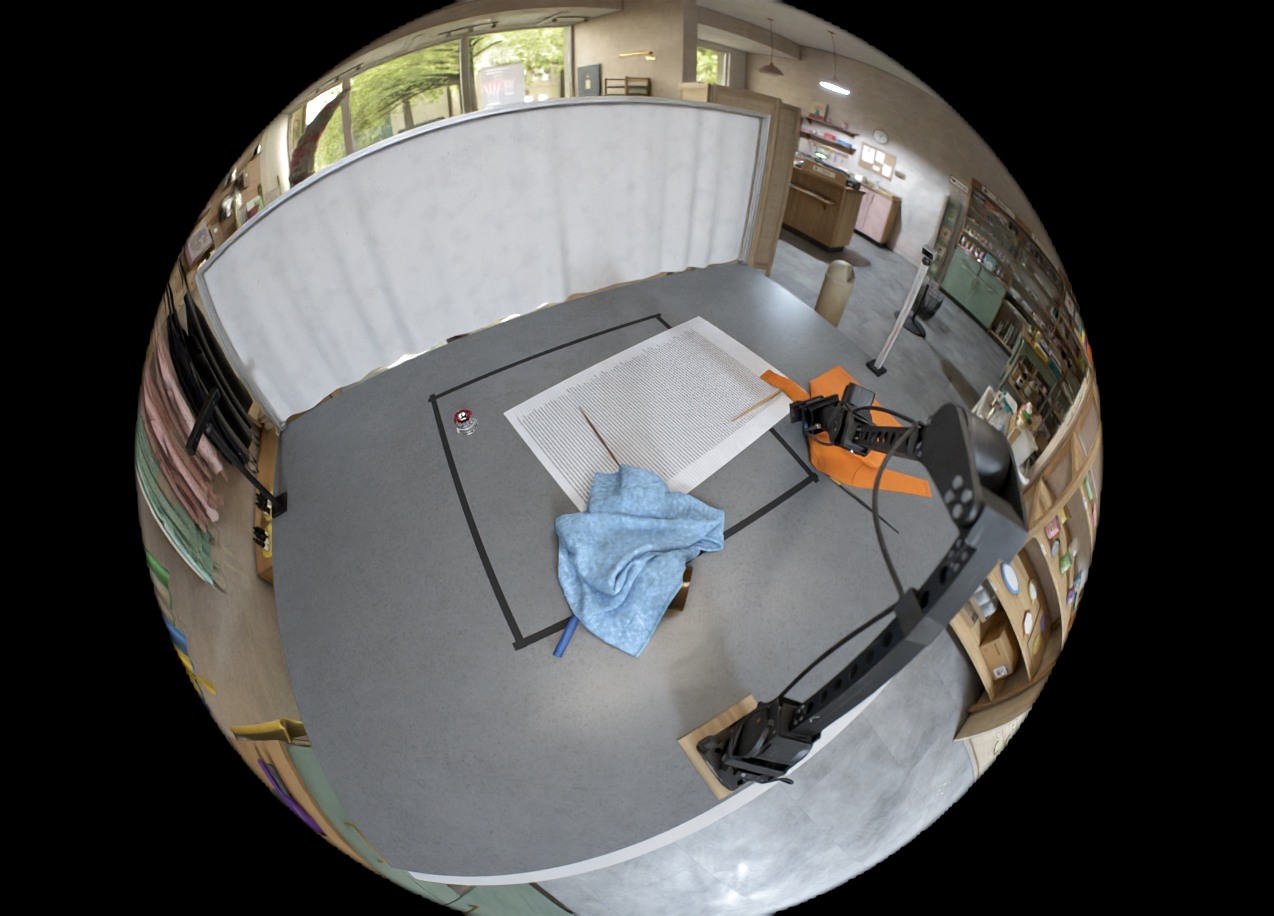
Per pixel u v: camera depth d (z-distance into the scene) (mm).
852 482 758
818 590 623
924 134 2155
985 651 915
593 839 366
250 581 945
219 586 654
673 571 568
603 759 463
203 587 585
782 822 836
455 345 1036
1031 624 653
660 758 463
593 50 2573
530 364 974
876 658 243
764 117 824
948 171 2296
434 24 968
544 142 722
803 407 734
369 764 398
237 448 1028
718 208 1138
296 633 529
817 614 596
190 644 326
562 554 648
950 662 1129
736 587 636
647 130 801
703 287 1219
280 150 1469
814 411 742
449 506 729
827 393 921
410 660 542
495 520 713
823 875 499
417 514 716
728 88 1354
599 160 836
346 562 641
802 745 303
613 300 1156
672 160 925
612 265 1156
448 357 1004
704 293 1194
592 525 661
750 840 801
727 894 577
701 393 910
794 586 631
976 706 855
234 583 817
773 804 904
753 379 944
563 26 2292
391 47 1093
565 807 406
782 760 321
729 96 1409
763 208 2073
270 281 578
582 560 615
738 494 748
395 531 691
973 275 2819
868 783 861
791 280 3030
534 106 603
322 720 428
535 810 398
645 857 791
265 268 541
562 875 307
